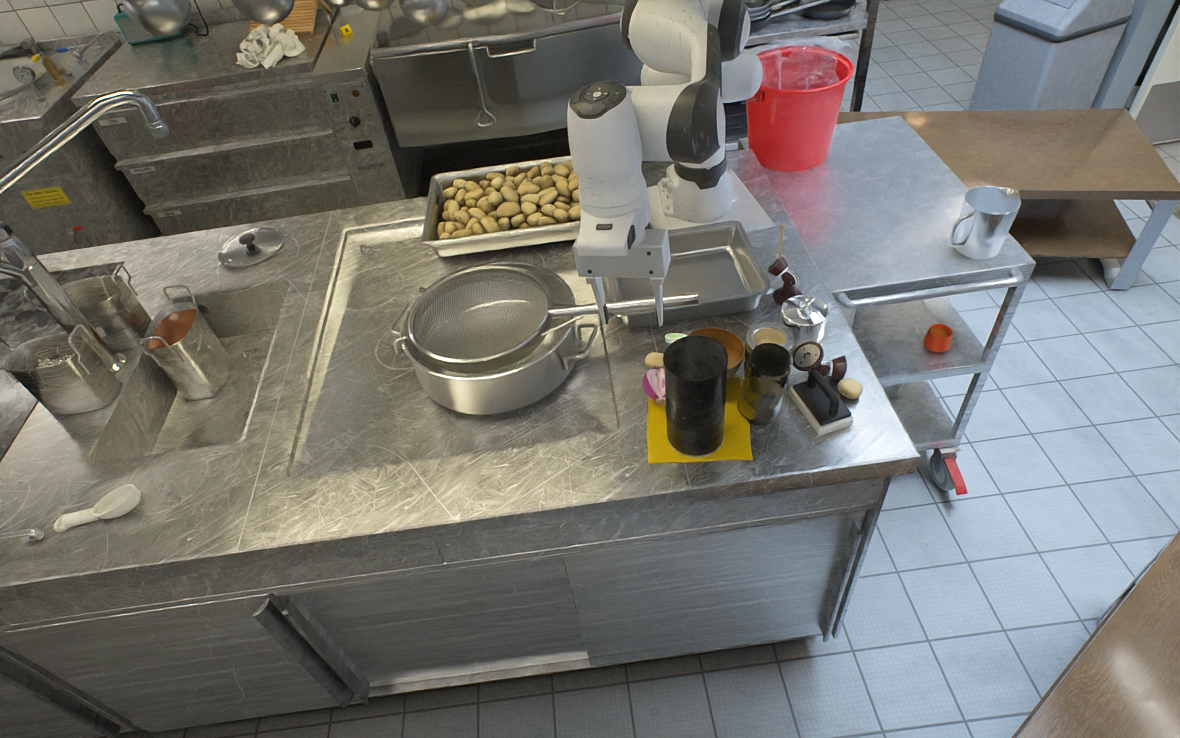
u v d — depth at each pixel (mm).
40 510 1327
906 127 2111
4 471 1409
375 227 1894
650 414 1319
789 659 1886
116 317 1579
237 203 3357
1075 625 1864
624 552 1383
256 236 1904
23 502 1346
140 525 1275
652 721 1817
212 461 1364
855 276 1665
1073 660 1656
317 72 2805
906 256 1694
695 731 1788
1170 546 1538
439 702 1911
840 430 1247
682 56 1009
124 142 3102
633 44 1064
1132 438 2243
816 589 1569
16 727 1694
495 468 1275
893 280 1639
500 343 1493
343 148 3020
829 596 1600
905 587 1987
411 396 1446
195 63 3054
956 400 2427
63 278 1884
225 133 3114
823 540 1421
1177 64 3073
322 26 3205
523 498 1223
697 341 1175
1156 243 2871
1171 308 2613
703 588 1517
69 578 1219
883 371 1879
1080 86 3130
